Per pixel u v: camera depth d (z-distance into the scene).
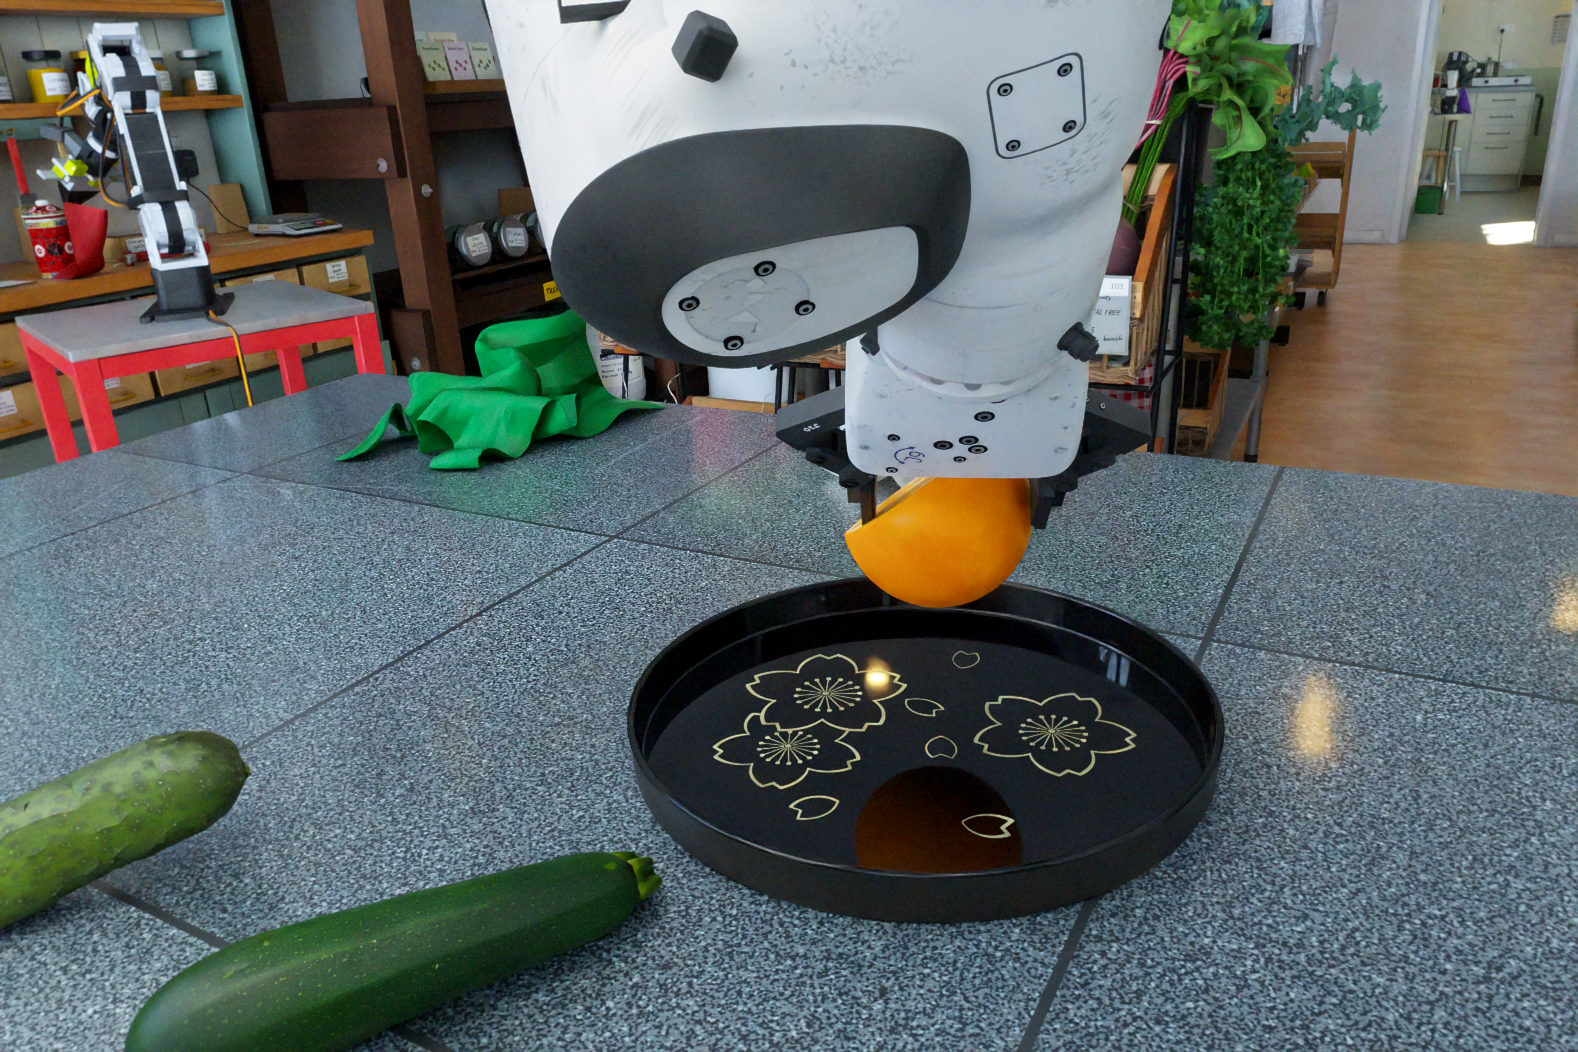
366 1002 0.402
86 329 1.832
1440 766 0.554
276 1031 0.385
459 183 3.693
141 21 2.687
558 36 0.293
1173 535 0.845
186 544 0.929
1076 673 0.650
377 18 2.632
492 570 0.846
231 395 2.495
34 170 2.531
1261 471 0.969
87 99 2.025
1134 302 1.336
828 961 0.452
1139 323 1.351
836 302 0.307
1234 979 0.432
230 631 0.768
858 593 0.736
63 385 2.168
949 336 0.371
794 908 0.482
